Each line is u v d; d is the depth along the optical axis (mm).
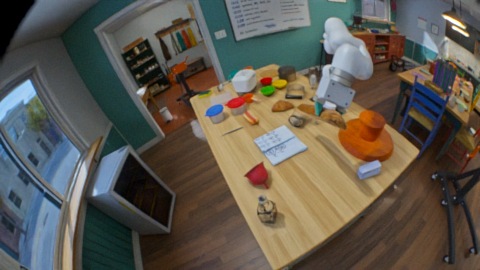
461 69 1406
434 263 809
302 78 1213
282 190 669
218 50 2151
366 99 2273
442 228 945
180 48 3895
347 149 707
